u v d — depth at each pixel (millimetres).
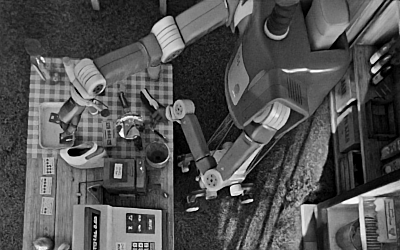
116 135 1183
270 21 676
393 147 1666
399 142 1637
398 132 1798
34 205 1119
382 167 1753
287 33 709
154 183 1178
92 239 876
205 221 1958
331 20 662
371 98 1813
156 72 1169
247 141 813
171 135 1208
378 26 1713
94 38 2005
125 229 979
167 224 1069
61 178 1141
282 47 697
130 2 2069
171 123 1214
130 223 987
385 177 1285
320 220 1847
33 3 1990
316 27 693
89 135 1171
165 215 1060
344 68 735
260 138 792
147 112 1208
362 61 1835
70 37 1995
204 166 976
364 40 1819
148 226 1002
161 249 1035
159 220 1031
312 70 718
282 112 731
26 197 1119
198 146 953
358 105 1810
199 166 991
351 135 1921
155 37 748
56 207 1127
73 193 1140
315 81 754
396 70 1809
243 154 848
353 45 1853
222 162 913
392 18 1659
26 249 1098
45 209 1120
